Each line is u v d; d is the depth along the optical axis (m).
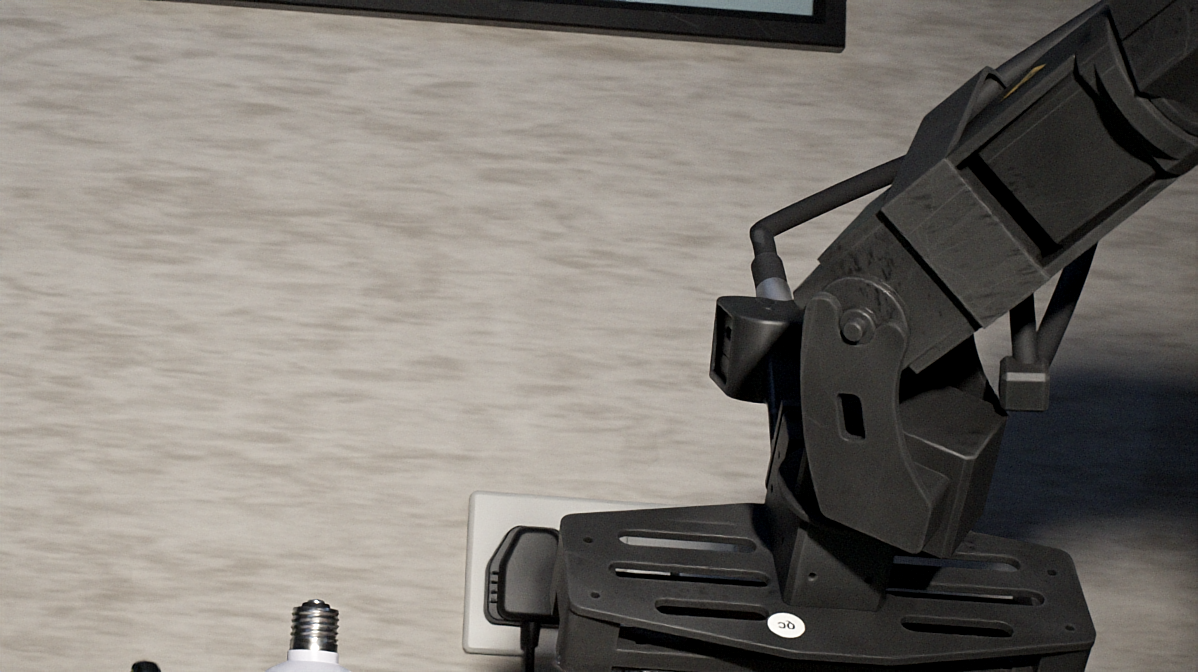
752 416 1.720
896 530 0.837
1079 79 0.770
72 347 1.712
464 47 1.760
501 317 1.726
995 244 0.791
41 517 1.690
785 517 0.888
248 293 1.723
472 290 1.729
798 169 1.753
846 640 0.871
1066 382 1.732
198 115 1.744
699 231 1.742
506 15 1.750
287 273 1.727
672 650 0.884
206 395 1.709
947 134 0.809
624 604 0.877
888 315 0.815
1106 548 1.712
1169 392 1.733
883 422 0.825
